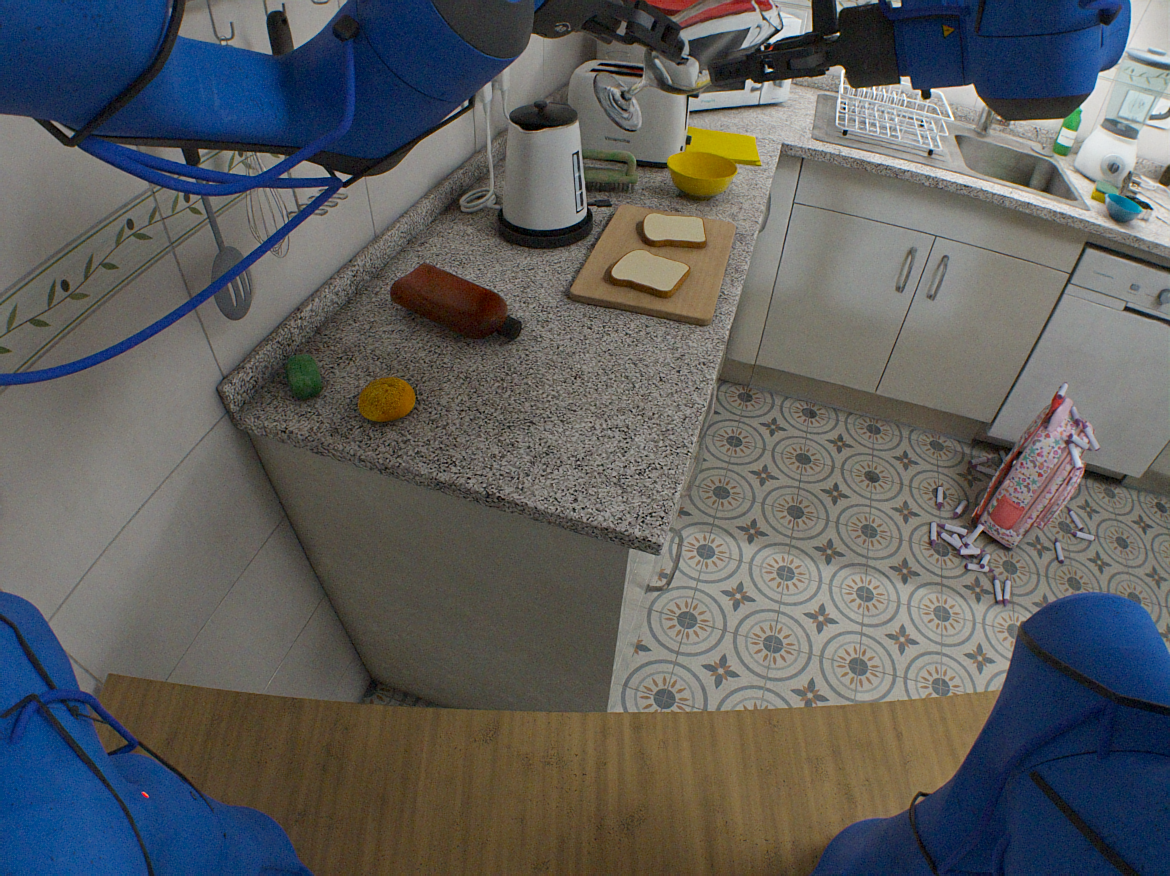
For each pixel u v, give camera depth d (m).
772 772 0.632
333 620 1.289
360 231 1.059
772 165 1.468
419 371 0.928
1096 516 1.878
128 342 0.346
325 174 0.929
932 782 0.613
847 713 0.674
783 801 0.610
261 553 1.014
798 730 0.663
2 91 0.173
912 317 1.821
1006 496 1.702
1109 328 1.585
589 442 0.834
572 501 0.768
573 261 1.138
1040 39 0.355
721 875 0.561
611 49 1.719
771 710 0.680
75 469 0.635
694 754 0.647
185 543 0.838
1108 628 0.323
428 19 0.306
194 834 0.406
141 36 0.198
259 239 0.764
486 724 0.668
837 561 1.780
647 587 1.270
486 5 0.310
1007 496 1.699
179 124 0.285
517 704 1.296
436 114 0.375
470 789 0.619
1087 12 0.339
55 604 0.633
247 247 0.820
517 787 0.622
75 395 0.616
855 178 1.613
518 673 1.177
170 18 0.209
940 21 0.447
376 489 0.898
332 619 1.284
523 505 0.768
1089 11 0.339
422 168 1.185
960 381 1.900
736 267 1.135
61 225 0.544
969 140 1.758
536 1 0.414
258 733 0.646
